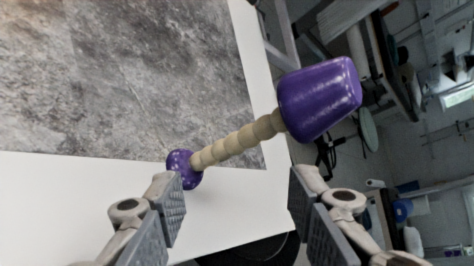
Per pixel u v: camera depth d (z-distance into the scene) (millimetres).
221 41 353
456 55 3586
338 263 74
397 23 2696
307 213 105
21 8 178
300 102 152
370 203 3655
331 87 143
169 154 245
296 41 2636
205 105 304
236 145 204
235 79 361
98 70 212
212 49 334
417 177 5127
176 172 129
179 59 285
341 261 71
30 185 164
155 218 95
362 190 3470
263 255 1178
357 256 76
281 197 397
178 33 292
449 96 4767
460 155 4678
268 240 1231
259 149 374
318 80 146
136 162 223
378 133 5144
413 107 3127
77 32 205
